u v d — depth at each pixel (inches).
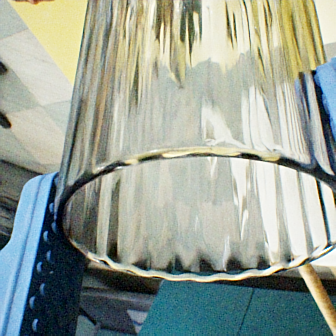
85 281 130.51
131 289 121.28
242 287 86.53
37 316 4.23
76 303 4.77
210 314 85.95
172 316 89.93
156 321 91.02
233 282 91.99
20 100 82.32
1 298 4.25
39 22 22.41
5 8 67.79
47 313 4.31
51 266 4.62
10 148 95.55
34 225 4.73
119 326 124.63
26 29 69.12
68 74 24.19
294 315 77.63
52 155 90.85
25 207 4.94
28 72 75.95
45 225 4.74
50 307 4.37
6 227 89.64
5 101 84.43
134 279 116.06
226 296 86.92
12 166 99.04
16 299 4.22
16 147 94.29
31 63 74.06
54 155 90.55
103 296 113.90
